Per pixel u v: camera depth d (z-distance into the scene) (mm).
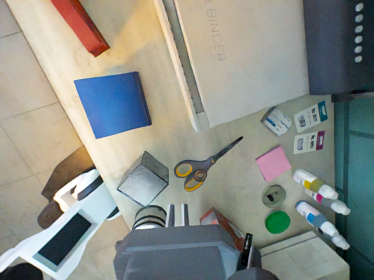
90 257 1420
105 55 331
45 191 1028
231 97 315
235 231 441
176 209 457
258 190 472
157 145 398
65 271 483
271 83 317
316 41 276
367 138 382
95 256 1424
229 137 414
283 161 445
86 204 567
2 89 989
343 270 423
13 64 960
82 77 337
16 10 295
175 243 153
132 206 438
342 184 487
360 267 518
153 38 332
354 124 399
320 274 424
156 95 365
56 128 1088
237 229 465
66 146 1129
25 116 1046
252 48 295
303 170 448
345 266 424
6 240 1280
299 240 515
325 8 251
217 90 309
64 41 316
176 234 163
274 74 313
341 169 473
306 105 414
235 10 274
